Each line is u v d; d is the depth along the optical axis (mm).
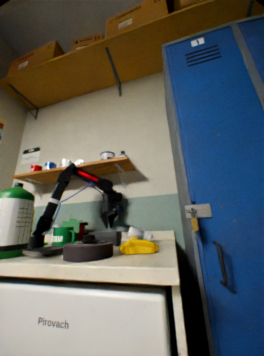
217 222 425
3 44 1385
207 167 474
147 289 338
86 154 1188
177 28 949
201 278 397
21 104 1502
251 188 425
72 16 1280
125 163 910
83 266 343
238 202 424
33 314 362
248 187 428
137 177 1016
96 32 1396
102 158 962
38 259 435
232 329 354
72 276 342
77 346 317
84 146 1217
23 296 382
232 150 468
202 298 385
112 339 304
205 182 464
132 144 1099
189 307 743
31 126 1478
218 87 542
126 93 1257
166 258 379
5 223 484
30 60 1194
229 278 382
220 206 434
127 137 1128
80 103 1376
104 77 1243
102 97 1320
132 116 1171
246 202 419
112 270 322
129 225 940
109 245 427
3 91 1339
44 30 1362
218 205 436
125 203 987
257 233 393
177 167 678
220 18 908
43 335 342
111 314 317
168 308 353
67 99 1443
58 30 1367
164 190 942
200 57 599
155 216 913
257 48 544
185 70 604
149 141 1068
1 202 501
